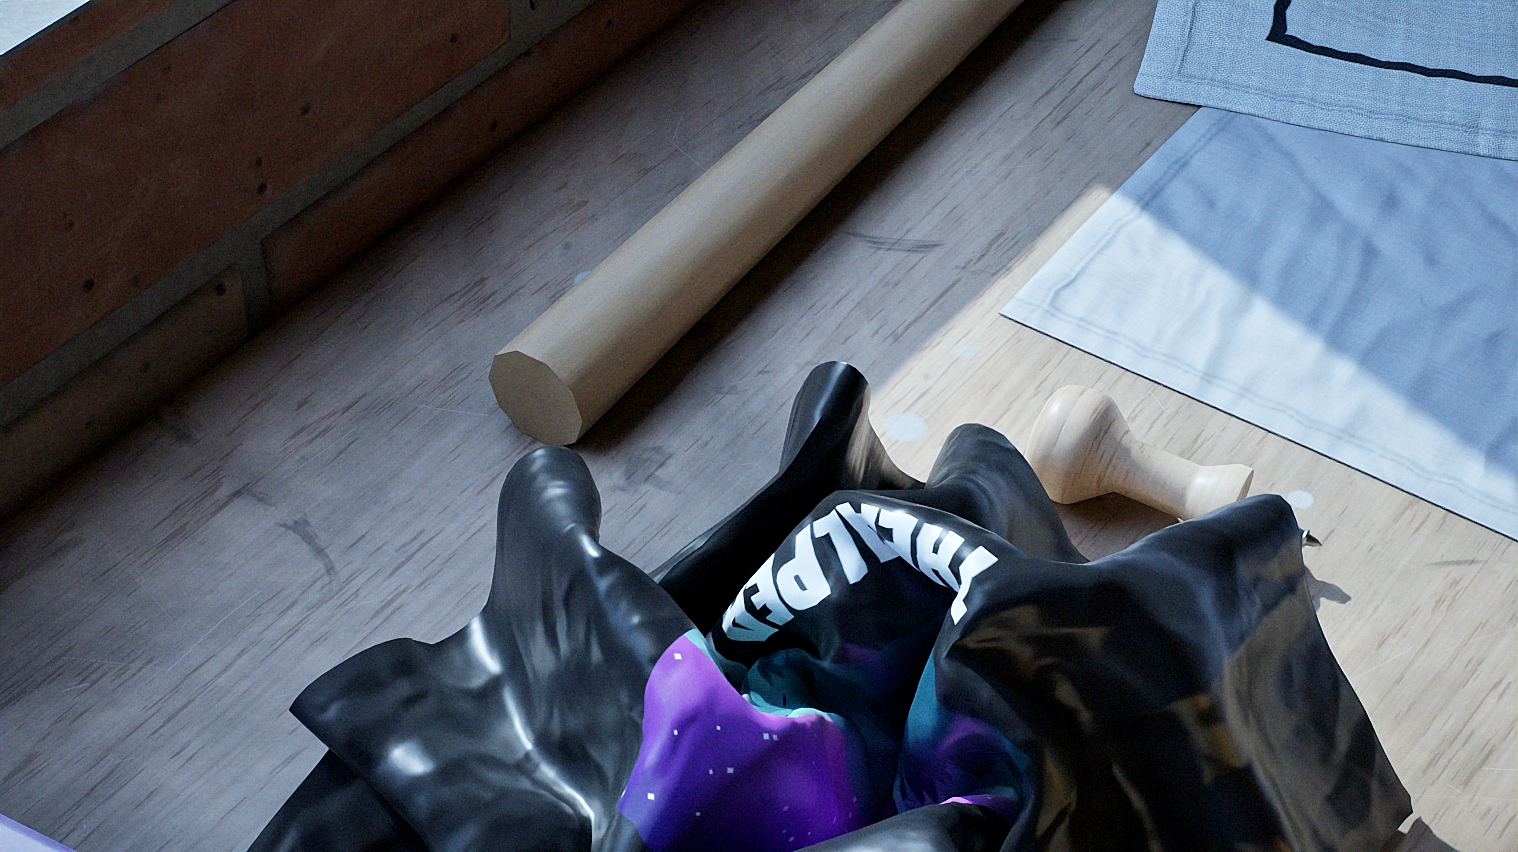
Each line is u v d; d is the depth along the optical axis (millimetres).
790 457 592
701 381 708
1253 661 574
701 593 600
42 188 640
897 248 748
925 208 761
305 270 734
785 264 743
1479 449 687
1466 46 815
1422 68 807
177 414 698
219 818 601
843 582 558
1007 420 696
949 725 536
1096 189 767
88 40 629
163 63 656
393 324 724
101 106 645
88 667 634
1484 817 601
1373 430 692
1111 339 718
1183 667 537
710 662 532
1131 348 716
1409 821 600
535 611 567
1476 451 687
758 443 690
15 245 641
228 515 671
